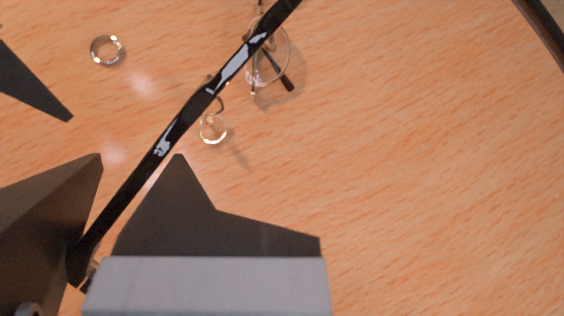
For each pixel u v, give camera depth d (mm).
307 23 351
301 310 69
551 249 349
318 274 75
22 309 92
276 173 326
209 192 317
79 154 308
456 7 374
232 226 90
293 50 345
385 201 335
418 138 348
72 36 321
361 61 352
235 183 321
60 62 317
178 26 335
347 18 357
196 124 324
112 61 320
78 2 326
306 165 331
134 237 85
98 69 320
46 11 322
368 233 329
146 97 322
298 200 325
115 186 308
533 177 358
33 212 98
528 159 360
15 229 91
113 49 324
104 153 310
